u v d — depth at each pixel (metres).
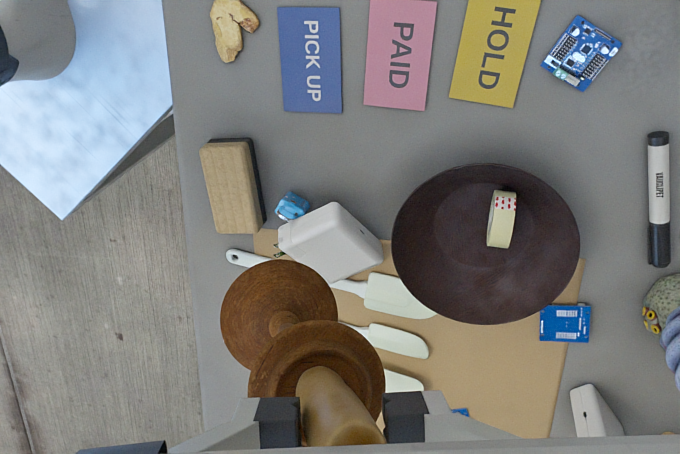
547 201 0.595
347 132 0.633
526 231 0.638
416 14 0.564
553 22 0.546
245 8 0.592
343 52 0.596
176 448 0.123
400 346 0.725
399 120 0.615
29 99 0.828
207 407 0.861
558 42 0.549
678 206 0.596
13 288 1.872
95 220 1.690
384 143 0.630
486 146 0.609
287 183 0.674
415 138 0.620
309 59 0.604
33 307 1.891
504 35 0.557
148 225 1.660
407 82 0.594
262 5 0.592
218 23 0.604
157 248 1.689
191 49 0.627
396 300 0.700
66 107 0.821
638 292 0.646
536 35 0.553
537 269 0.635
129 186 1.615
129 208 1.648
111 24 0.755
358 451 0.102
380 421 0.804
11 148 0.870
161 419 2.003
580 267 0.646
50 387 2.043
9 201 1.722
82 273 1.787
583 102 0.571
